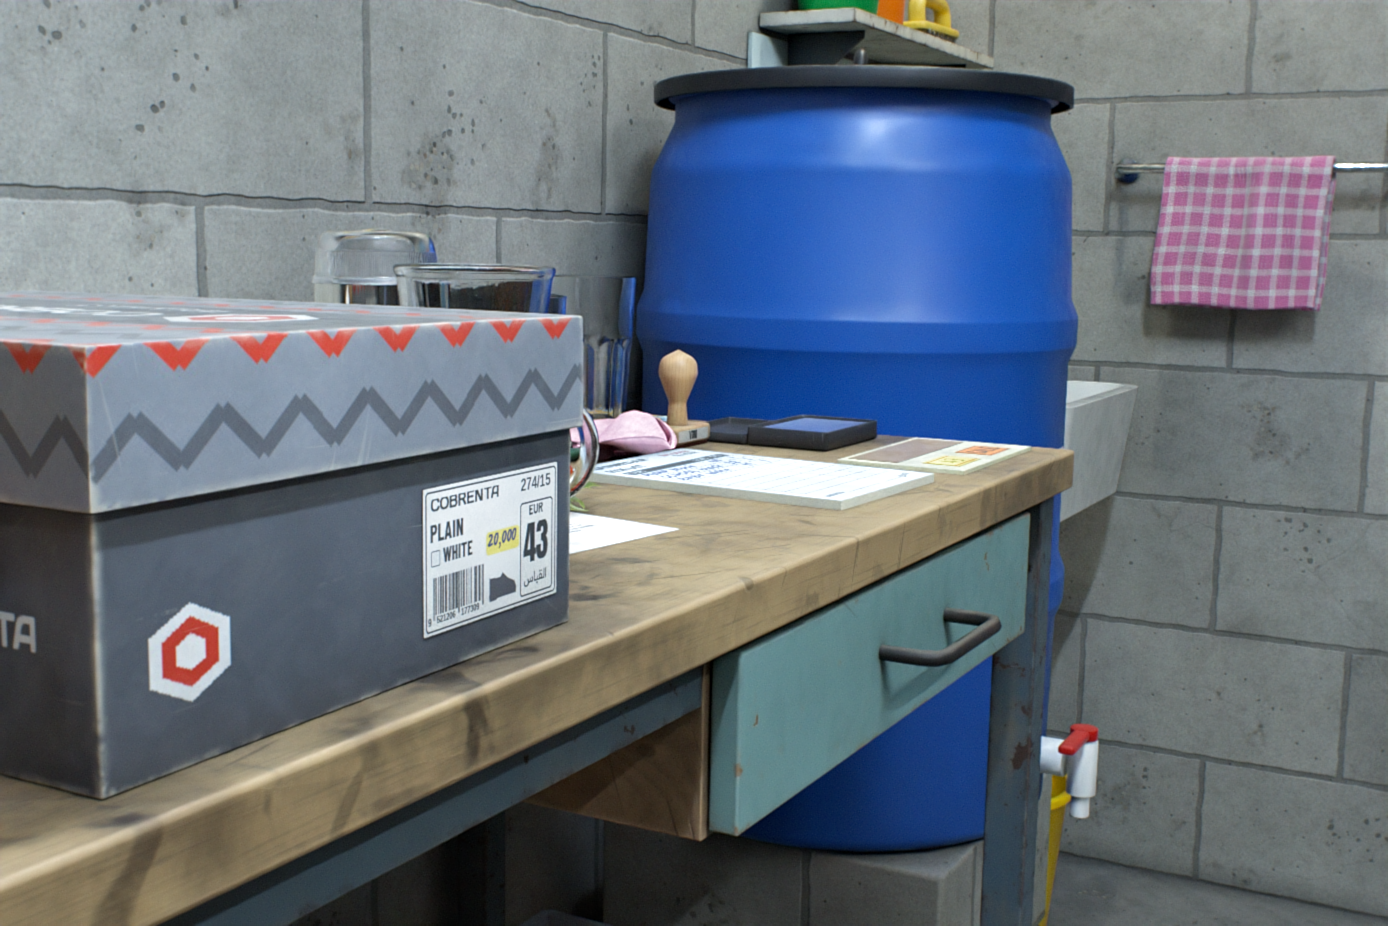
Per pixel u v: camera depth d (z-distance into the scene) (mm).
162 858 443
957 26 2599
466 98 1545
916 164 1513
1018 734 1296
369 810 522
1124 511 2558
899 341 1521
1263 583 2466
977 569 1093
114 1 1162
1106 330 2539
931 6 2433
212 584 485
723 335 1571
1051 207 1602
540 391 635
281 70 1319
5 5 1081
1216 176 2349
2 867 405
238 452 485
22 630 460
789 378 1549
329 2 1363
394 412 552
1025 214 1568
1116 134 2496
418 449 566
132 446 447
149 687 466
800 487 1025
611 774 809
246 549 497
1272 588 2461
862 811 1599
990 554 1117
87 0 1141
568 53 1696
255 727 508
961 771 1617
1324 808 2461
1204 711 2533
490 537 618
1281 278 2327
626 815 807
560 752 659
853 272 1522
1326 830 2463
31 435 443
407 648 576
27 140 1106
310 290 1372
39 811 445
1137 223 2496
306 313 619
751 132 1562
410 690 570
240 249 1295
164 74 1209
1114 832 2628
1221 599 2500
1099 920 2416
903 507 991
